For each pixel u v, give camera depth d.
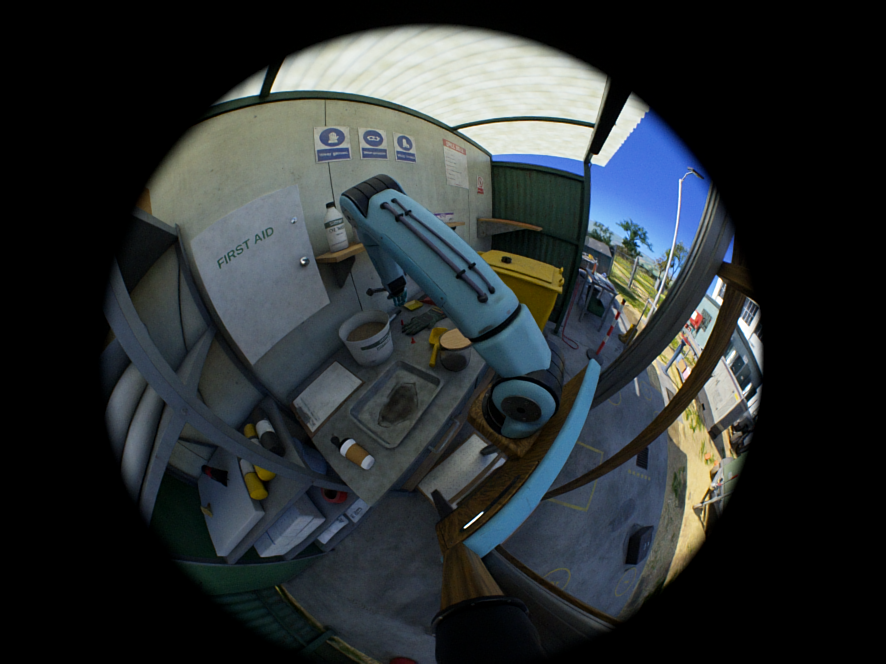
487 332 0.223
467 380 0.659
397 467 0.457
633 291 3.712
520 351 0.215
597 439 1.020
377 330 0.739
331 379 0.700
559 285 0.889
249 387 0.461
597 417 1.169
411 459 0.474
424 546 0.706
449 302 0.226
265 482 0.288
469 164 0.875
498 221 1.255
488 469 0.757
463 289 0.208
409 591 0.379
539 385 0.216
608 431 1.026
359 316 0.764
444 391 0.635
